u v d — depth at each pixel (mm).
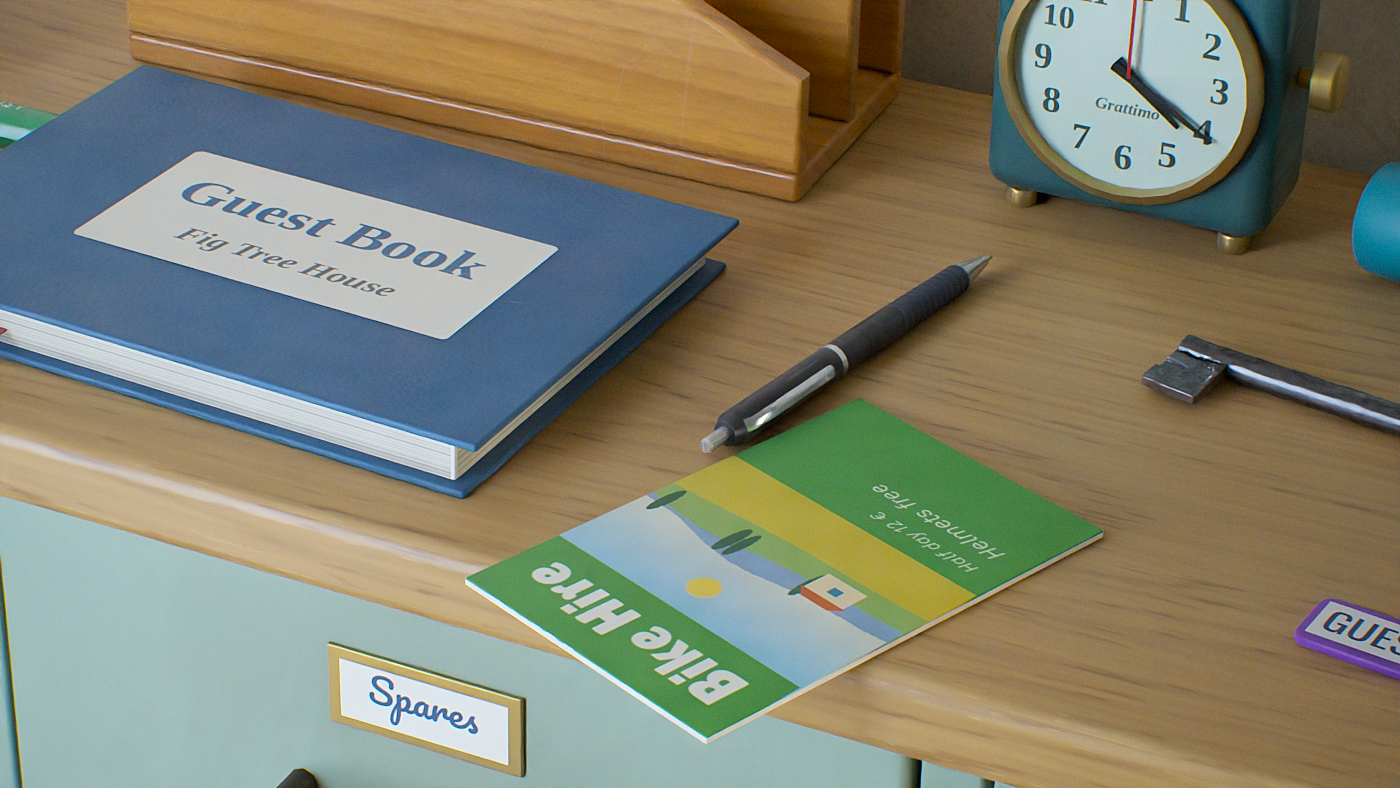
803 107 1021
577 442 910
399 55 1071
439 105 1074
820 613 836
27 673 981
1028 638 833
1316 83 986
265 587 924
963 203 1039
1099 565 863
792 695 807
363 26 1072
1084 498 891
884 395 936
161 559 936
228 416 913
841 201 1039
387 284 947
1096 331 970
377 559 871
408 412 886
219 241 967
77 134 1027
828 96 1061
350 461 896
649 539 864
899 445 907
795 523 872
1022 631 836
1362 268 1008
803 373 926
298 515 878
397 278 950
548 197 997
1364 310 985
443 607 869
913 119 1091
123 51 1123
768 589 845
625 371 944
